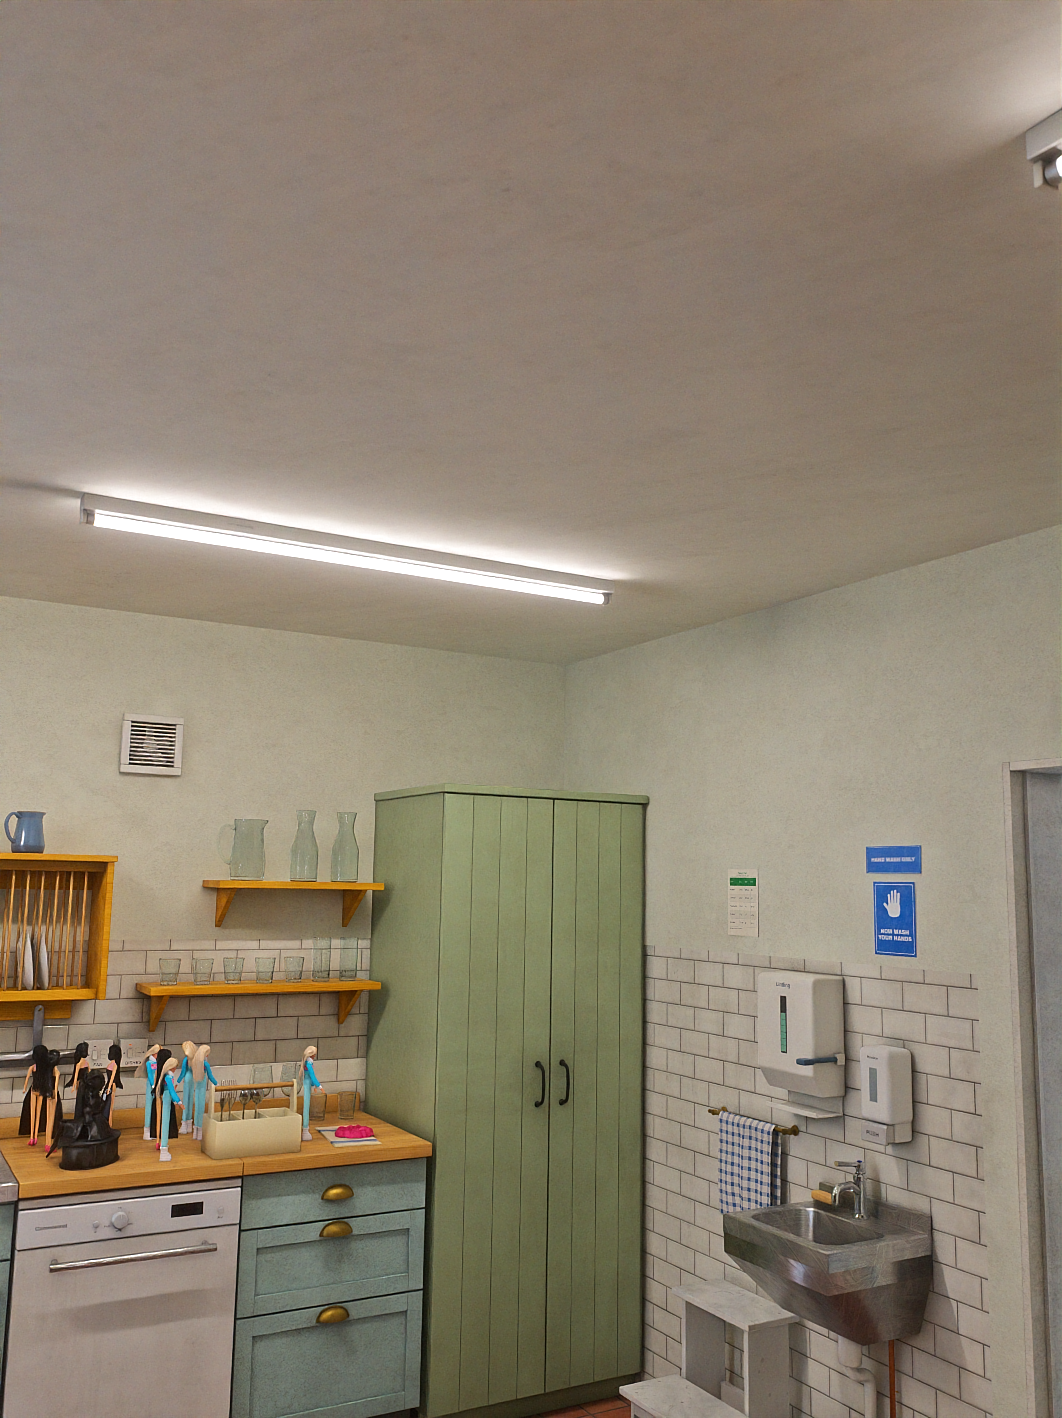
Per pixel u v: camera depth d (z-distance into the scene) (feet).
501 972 13.049
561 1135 13.177
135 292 6.124
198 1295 11.082
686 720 13.781
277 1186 11.611
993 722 10.069
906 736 10.886
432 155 4.925
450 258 5.734
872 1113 10.434
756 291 5.997
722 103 4.566
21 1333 10.335
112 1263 10.573
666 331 6.446
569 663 16.121
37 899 12.659
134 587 12.347
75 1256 10.613
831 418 7.592
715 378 7.028
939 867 10.430
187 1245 11.086
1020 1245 9.413
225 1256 11.241
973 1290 9.752
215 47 4.310
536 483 8.923
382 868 14.297
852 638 11.588
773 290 5.984
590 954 13.629
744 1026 12.455
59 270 5.916
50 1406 10.378
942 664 10.597
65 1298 10.534
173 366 7.001
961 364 6.782
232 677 13.971
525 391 7.263
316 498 9.367
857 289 5.958
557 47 4.277
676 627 13.770
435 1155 12.446
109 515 9.487
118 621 13.406
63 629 13.107
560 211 5.317
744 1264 10.505
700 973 13.159
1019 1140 9.503
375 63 4.378
